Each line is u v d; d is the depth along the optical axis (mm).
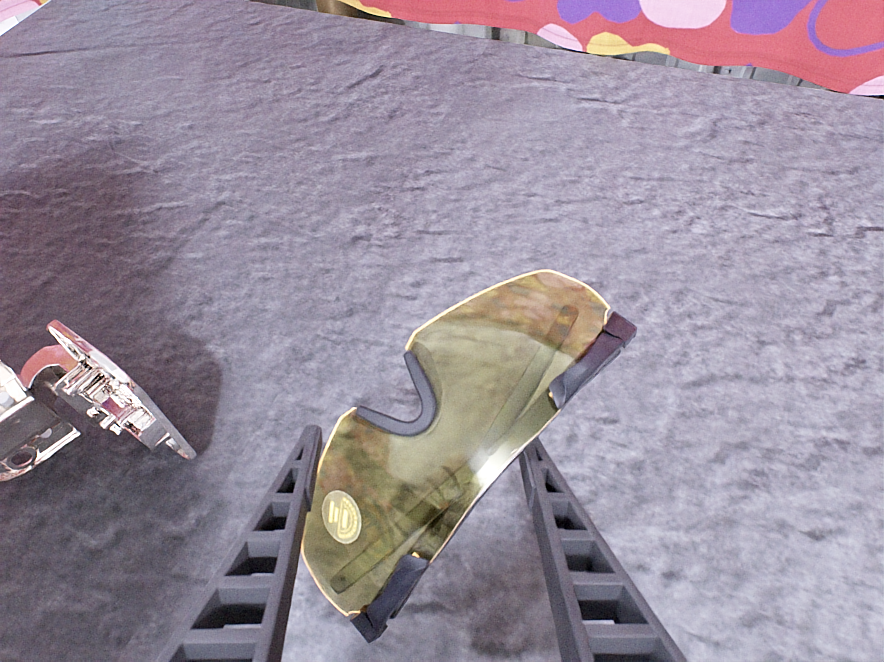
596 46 505
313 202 419
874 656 247
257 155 451
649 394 321
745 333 341
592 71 495
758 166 420
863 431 304
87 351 242
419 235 396
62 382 268
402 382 332
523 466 196
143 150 461
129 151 461
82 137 473
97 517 295
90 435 321
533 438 190
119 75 522
